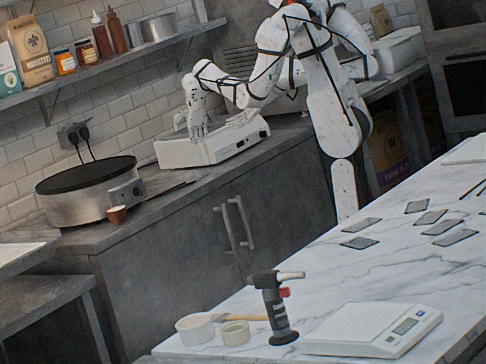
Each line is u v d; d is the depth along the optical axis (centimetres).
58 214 422.7
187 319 271.1
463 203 315.1
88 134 481.9
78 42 464.6
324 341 236.1
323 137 410.4
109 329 404.3
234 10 520.6
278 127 509.6
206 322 264.0
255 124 485.8
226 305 286.5
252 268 455.8
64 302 383.5
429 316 237.2
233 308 282.8
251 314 274.9
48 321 425.7
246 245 449.5
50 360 432.9
